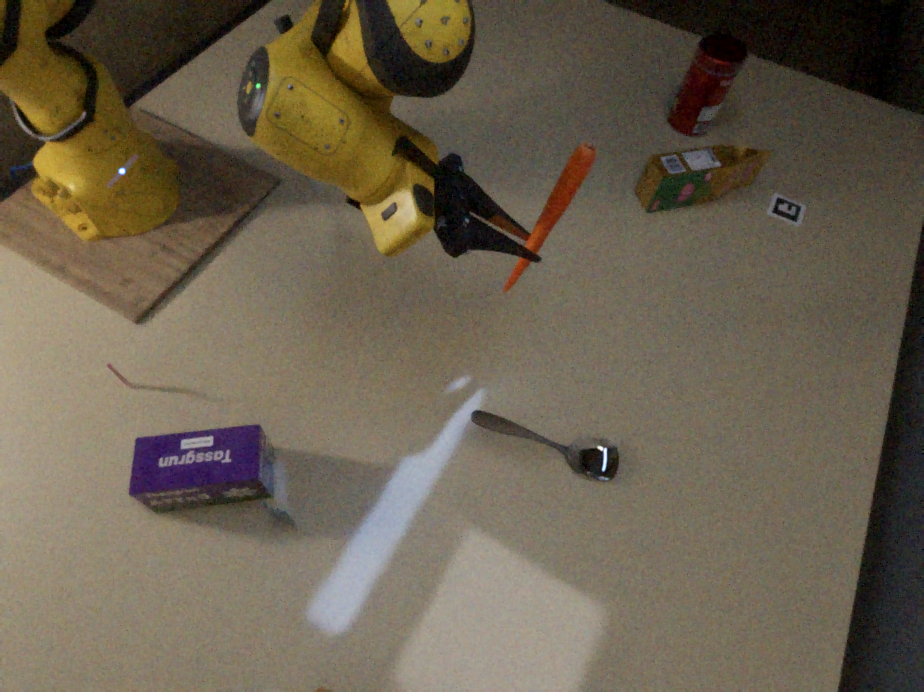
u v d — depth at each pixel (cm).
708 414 80.2
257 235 91.0
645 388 81.6
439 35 44.0
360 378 79.8
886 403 82.8
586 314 87.3
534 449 76.2
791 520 73.5
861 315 90.3
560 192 66.1
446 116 107.3
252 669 62.0
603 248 93.9
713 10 276.1
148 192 85.8
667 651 65.3
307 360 80.6
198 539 68.2
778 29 271.4
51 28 67.4
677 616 67.1
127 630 63.1
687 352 85.0
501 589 67.4
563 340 84.8
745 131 110.2
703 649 65.6
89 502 69.5
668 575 69.3
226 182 94.6
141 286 83.7
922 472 105.6
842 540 72.7
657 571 69.5
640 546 70.8
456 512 71.5
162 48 174.5
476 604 66.5
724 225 97.9
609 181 101.5
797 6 282.2
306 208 94.3
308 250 90.1
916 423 114.2
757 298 90.7
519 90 112.2
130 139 80.0
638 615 66.9
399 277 88.6
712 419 79.9
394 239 55.4
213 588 65.7
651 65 118.7
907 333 133.6
